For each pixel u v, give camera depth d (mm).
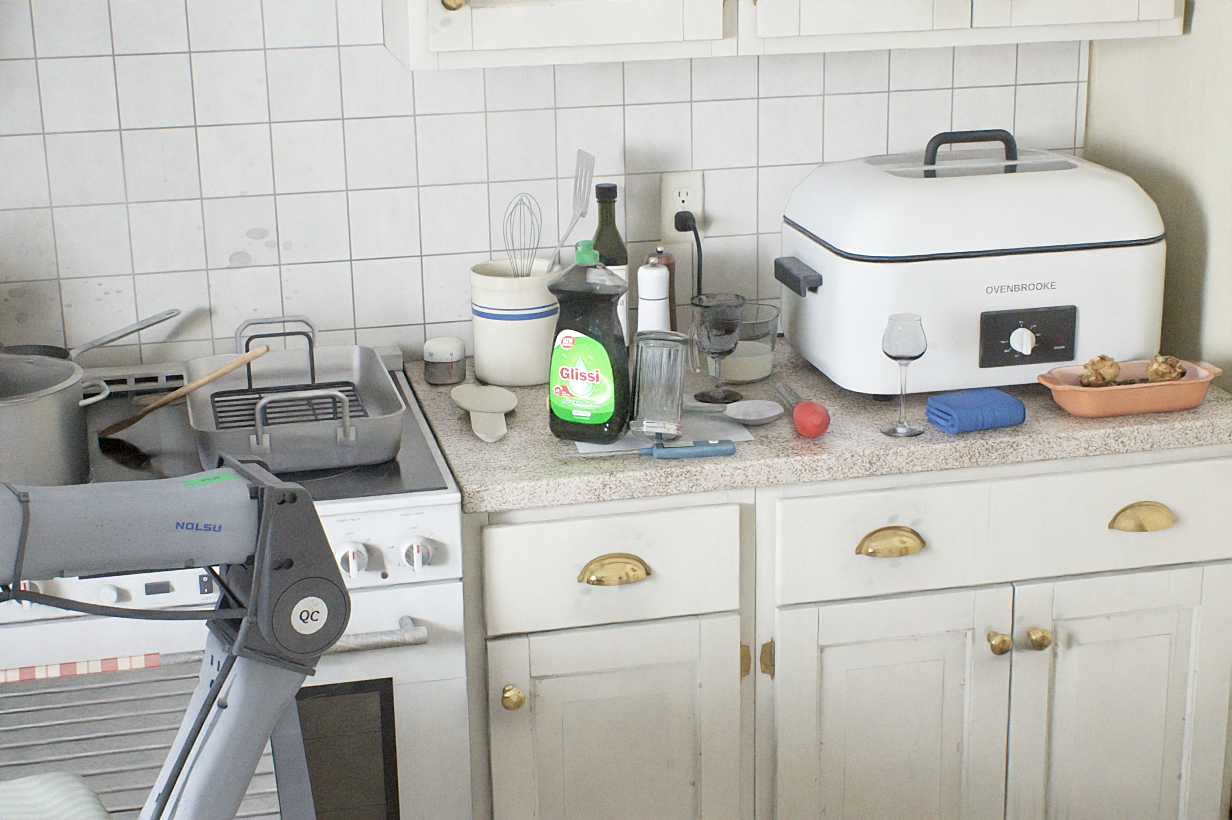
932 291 2766
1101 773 2874
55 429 2463
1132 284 2832
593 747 2678
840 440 2677
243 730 1341
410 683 2549
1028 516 2726
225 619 1361
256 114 2947
